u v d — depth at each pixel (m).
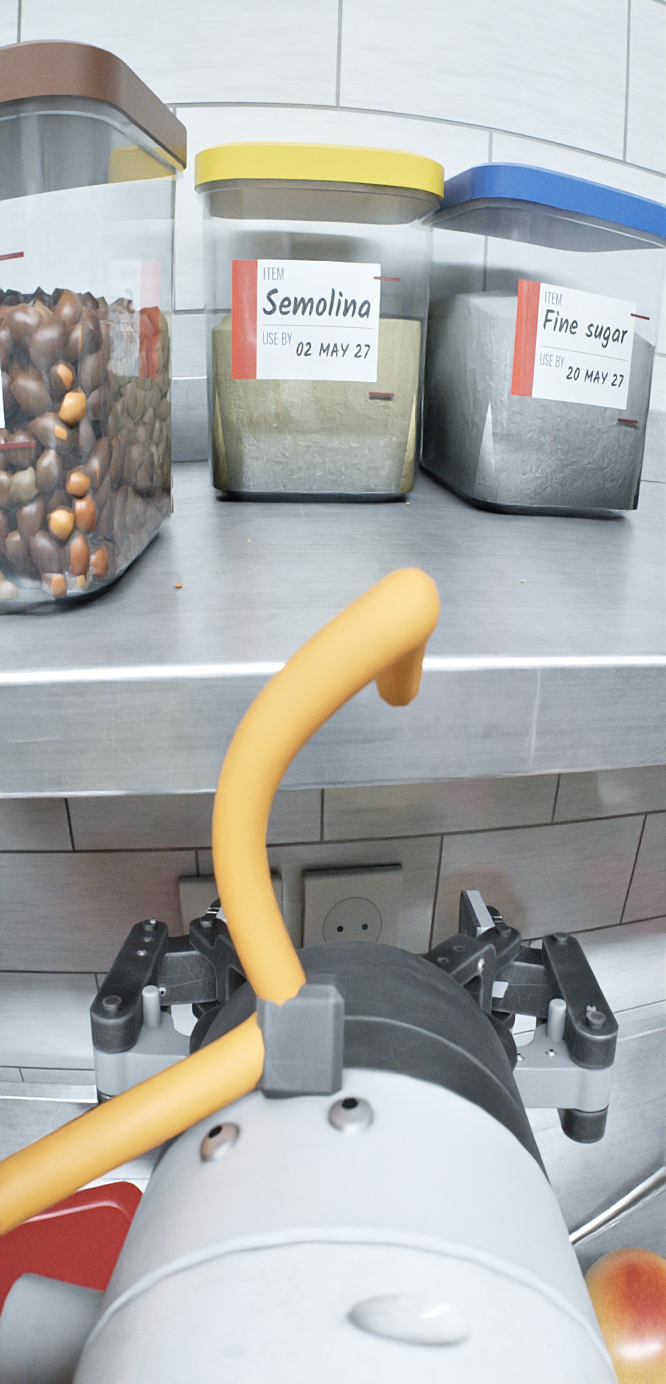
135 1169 0.579
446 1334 0.051
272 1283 0.055
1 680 0.154
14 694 0.156
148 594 0.199
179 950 0.200
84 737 0.162
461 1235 0.062
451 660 0.171
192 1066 0.081
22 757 0.162
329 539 0.252
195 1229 0.065
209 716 0.165
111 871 0.492
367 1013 0.103
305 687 0.071
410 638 0.069
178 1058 0.151
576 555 0.255
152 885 0.502
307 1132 0.075
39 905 0.495
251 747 0.073
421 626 0.069
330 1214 0.062
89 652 0.164
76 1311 0.076
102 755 0.165
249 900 0.079
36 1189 0.069
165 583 0.207
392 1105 0.081
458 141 0.352
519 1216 0.069
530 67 0.338
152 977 0.176
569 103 0.348
